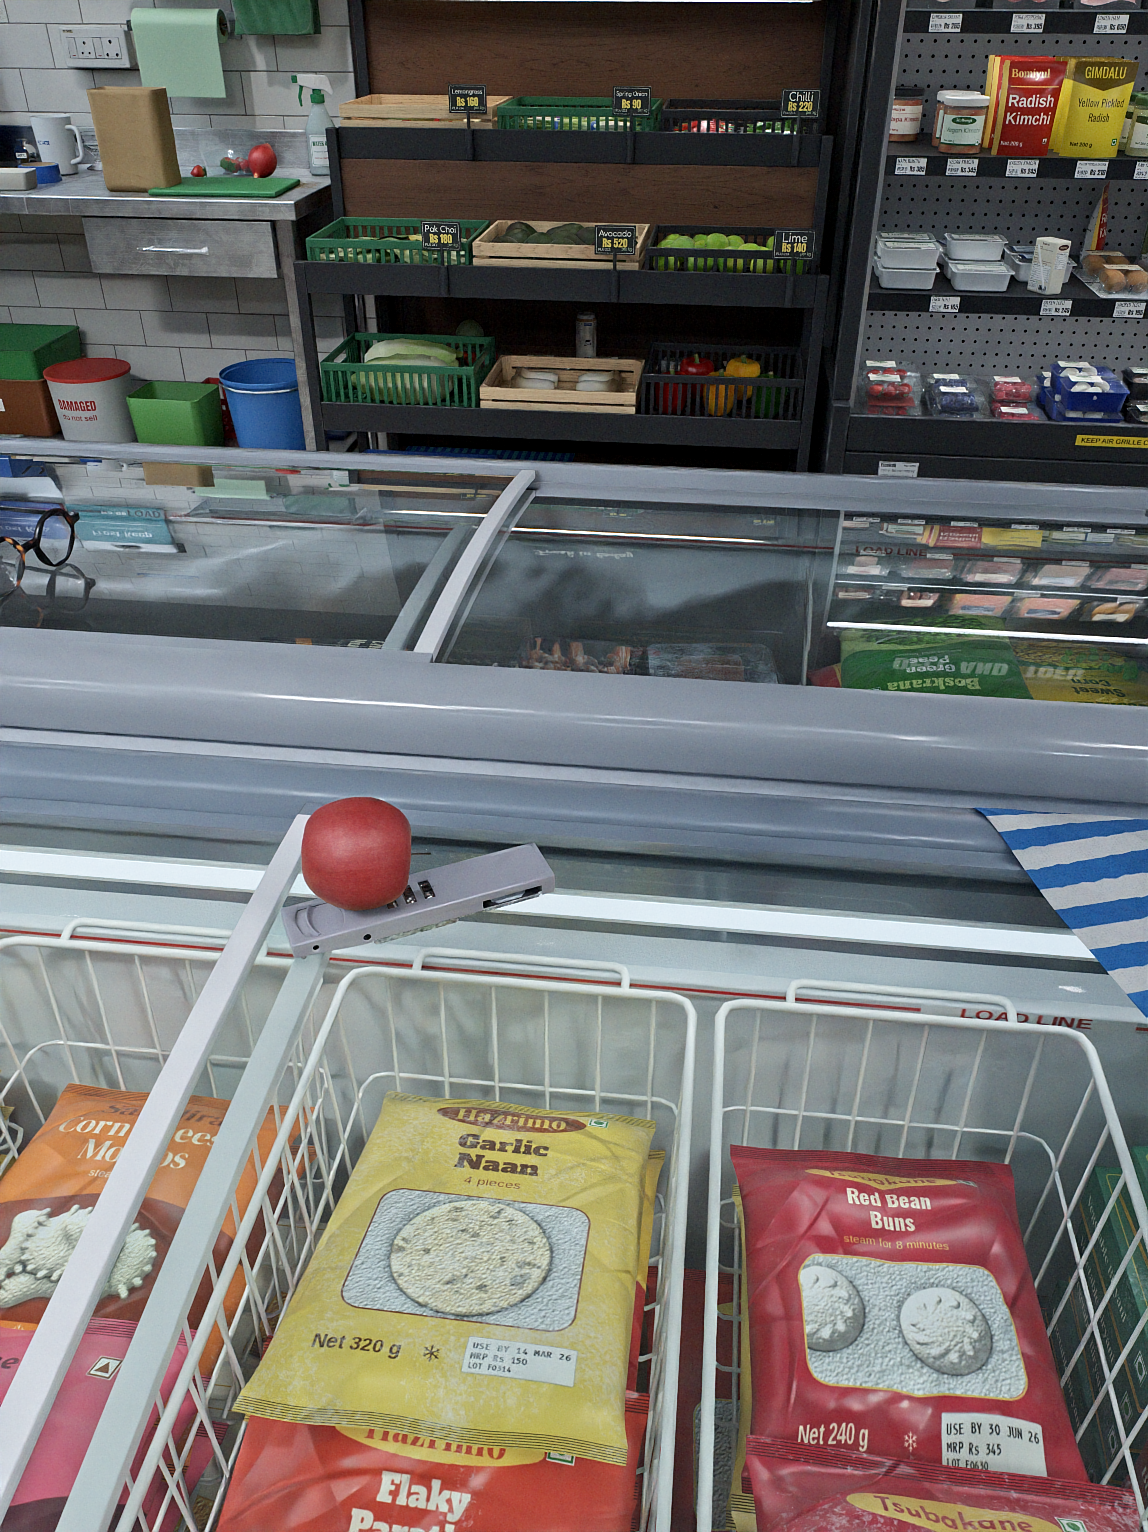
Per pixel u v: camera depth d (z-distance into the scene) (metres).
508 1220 0.690
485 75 2.951
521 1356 0.593
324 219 3.038
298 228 2.861
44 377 3.171
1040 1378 0.653
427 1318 0.614
